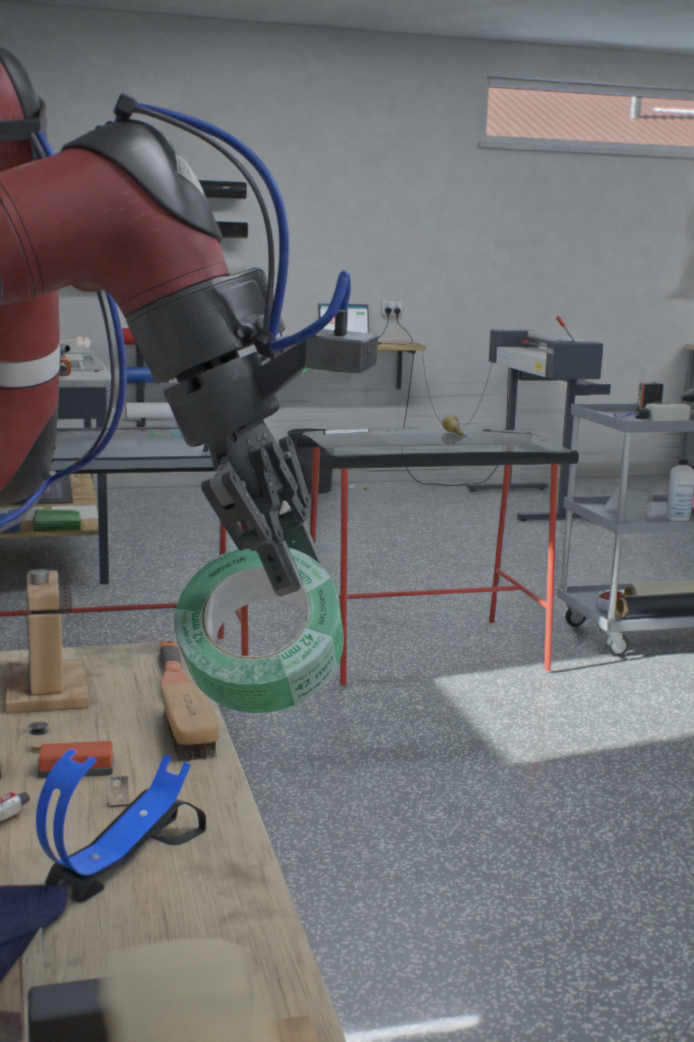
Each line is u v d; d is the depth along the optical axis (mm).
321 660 811
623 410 4487
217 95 6544
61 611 1406
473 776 3273
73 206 759
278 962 931
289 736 3502
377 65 6729
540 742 3513
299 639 812
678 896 2693
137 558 5413
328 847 2864
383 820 3006
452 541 5900
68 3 6184
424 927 2539
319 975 916
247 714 3657
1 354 1225
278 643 4315
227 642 4310
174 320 790
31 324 1217
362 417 7217
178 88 6482
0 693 1461
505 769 3323
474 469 7482
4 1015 855
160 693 1475
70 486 5751
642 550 5832
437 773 3284
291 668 798
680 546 5935
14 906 984
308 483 6903
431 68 6812
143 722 1385
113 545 5631
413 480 7392
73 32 6279
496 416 7445
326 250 6910
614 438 7699
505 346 6942
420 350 7209
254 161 781
